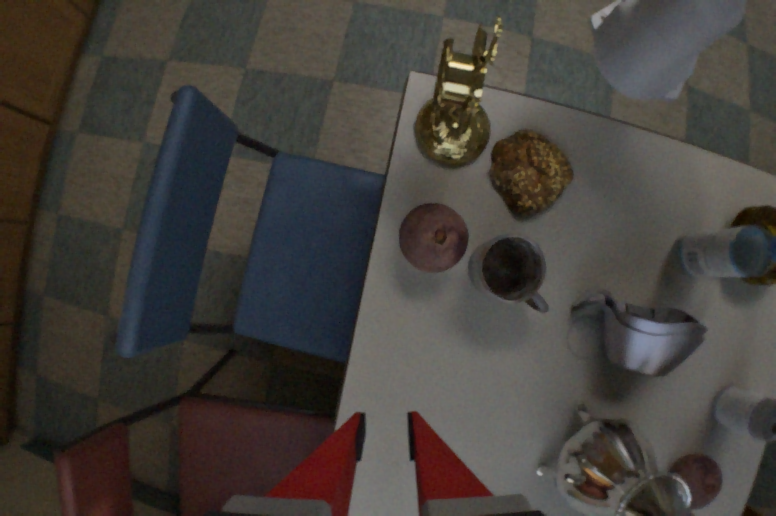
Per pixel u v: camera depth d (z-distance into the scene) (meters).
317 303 0.883
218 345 1.358
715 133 1.357
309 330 0.882
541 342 0.606
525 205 0.589
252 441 0.874
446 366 0.607
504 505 0.089
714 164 0.611
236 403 0.918
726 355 0.599
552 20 1.382
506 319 0.608
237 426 0.876
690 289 0.604
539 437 0.600
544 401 0.602
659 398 0.599
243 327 0.884
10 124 1.093
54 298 1.375
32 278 1.380
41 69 1.167
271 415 0.880
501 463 0.600
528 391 0.603
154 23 1.409
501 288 0.603
